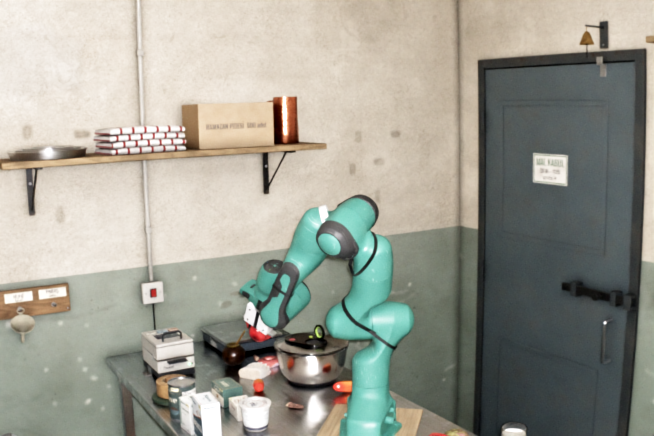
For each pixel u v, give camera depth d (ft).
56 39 8.735
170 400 7.471
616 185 9.362
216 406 6.783
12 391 8.925
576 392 10.242
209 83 9.803
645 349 9.181
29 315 8.878
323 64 10.631
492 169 11.398
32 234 8.864
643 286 9.148
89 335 9.363
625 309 9.232
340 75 10.793
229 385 7.882
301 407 7.739
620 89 9.146
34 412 9.092
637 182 9.050
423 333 12.138
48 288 8.966
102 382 9.515
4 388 8.870
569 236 10.154
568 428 10.415
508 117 10.981
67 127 8.935
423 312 12.084
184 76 9.618
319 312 11.076
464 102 11.852
